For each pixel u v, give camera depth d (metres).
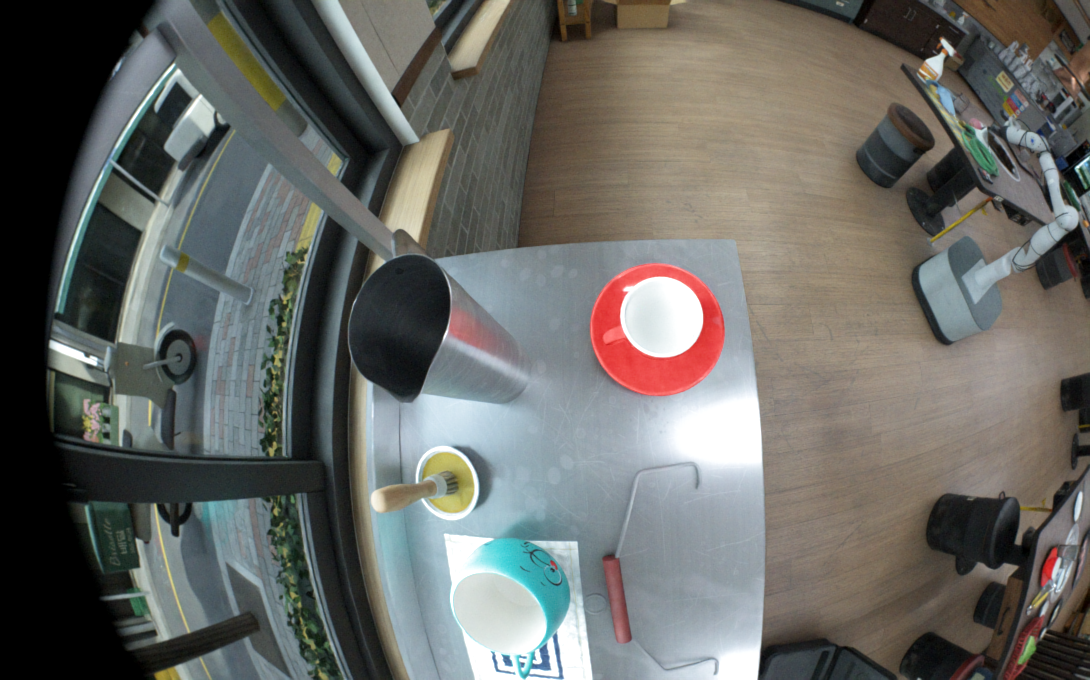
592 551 0.360
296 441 0.342
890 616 1.017
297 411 0.354
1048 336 1.409
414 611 0.310
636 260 0.442
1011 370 1.322
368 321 0.211
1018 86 1.429
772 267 1.382
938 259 1.204
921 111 1.851
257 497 0.220
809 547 1.123
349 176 0.456
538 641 0.242
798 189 1.492
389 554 0.302
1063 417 1.249
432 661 0.298
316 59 0.245
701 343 0.406
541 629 0.272
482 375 0.266
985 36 1.542
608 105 1.585
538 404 0.398
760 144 1.552
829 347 1.310
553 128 1.536
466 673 0.303
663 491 0.379
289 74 0.220
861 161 1.539
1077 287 1.626
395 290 0.228
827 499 1.169
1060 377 1.331
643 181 1.462
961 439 1.223
